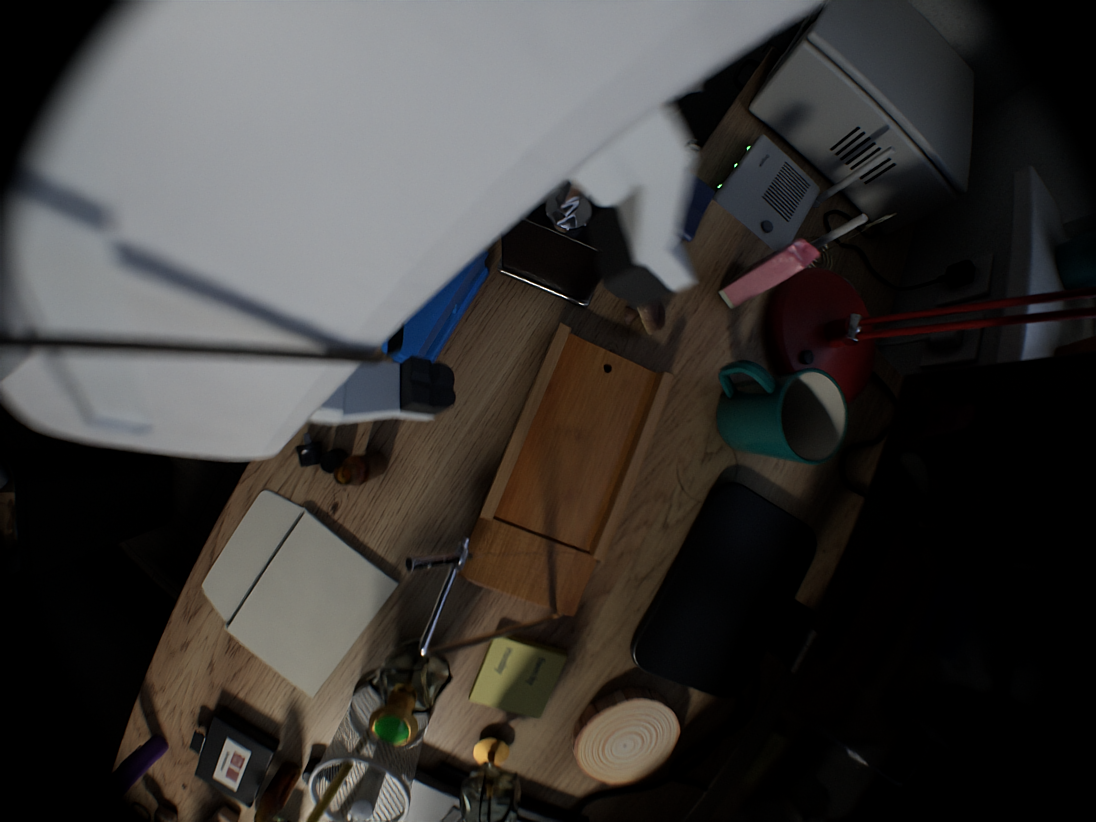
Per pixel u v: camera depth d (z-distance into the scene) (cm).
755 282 31.7
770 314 36.9
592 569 31.6
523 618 32.0
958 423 20.8
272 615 28.1
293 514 29.5
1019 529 14.2
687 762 33.1
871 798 13.2
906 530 21.2
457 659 30.8
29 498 44.7
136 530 74.1
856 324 33.3
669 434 35.1
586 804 30.6
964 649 13.9
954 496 19.0
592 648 32.6
